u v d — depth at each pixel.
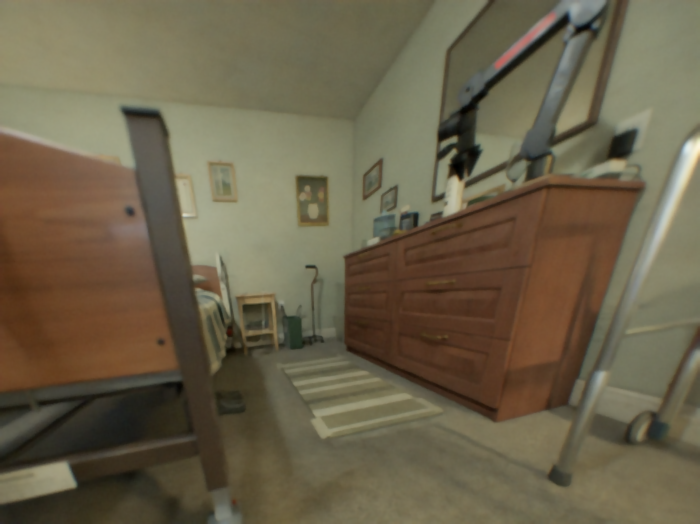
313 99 1.936
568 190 0.682
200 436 0.387
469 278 0.903
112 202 0.282
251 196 2.173
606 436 0.780
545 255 0.728
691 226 0.682
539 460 0.700
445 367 1.067
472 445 0.784
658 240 0.446
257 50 1.517
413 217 1.310
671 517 0.515
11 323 0.290
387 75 1.736
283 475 0.715
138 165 0.273
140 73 1.611
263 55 1.551
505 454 0.734
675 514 0.520
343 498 0.621
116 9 1.254
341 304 2.693
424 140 1.505
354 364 1.698
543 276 0.750
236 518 0.450
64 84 1.649
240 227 2.221
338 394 1.229
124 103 1.793
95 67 1.549
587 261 0.780
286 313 2.562
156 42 1.427
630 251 0.791
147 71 1.601
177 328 0.332
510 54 0.677
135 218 0.292
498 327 0.825
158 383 0.409
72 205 0.274
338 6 1.314
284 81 1.752
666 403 0.664
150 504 0.647
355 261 1.701
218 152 2.021
